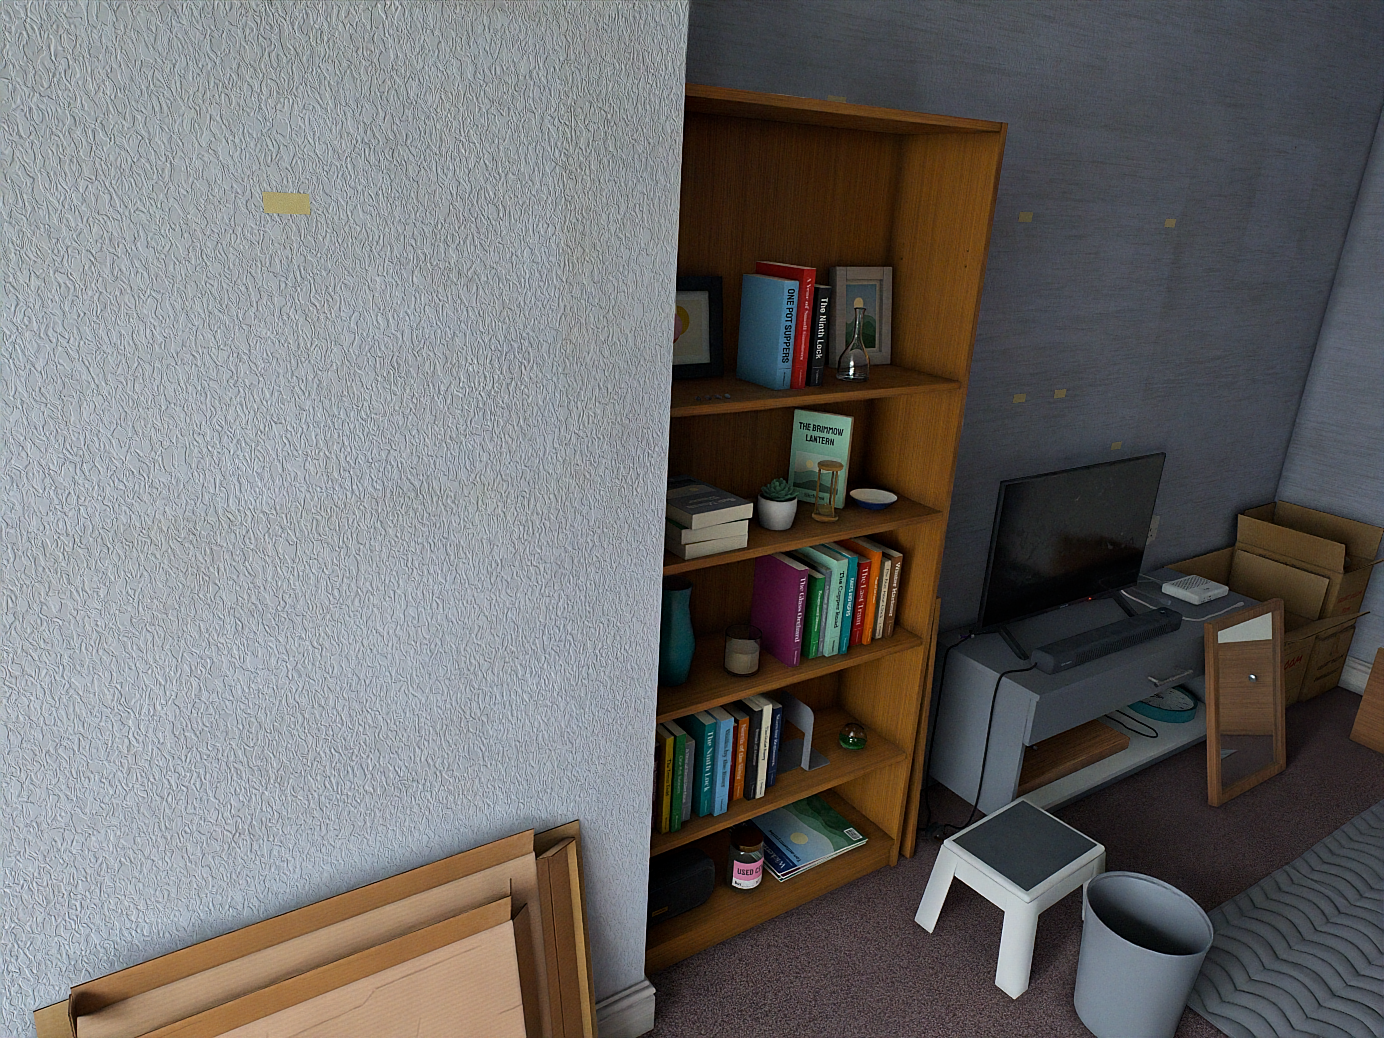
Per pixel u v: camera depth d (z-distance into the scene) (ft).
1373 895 8.063
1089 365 9.056
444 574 4.580
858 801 8.305
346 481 4.181
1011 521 8.020
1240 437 11.092
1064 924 7.528
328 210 3.813
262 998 4.338
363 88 3.751
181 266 3.593
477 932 4.921
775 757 7.088
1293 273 10.613
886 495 7.130
